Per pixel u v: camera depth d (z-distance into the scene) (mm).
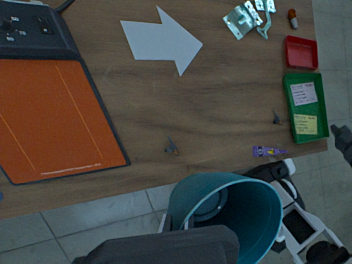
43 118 303
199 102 414
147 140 381
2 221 757
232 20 416
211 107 427
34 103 296
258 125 488
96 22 319
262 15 446
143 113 370
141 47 351
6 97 282
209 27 399
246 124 472
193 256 146
